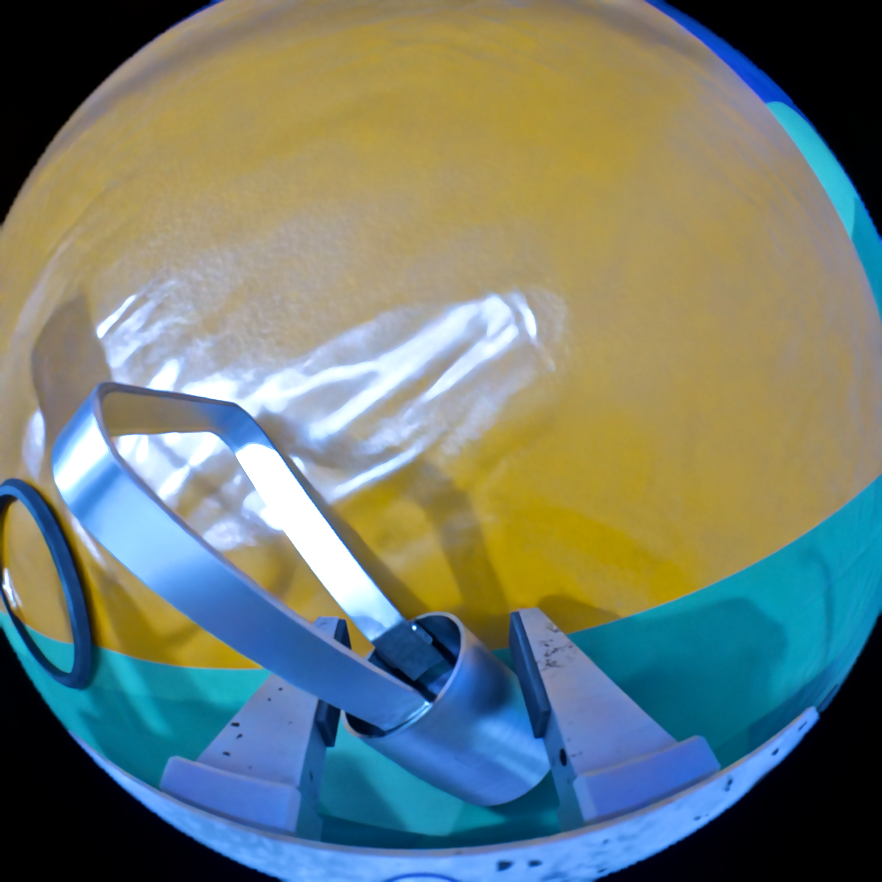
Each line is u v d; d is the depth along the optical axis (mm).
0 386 110
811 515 122
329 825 98
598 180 134
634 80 147
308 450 115
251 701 63
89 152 128
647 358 125
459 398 120
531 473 118
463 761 67
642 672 112
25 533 103
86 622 97
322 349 119
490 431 119
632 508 118
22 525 104
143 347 116
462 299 124
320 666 57
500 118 135
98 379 114
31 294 116
